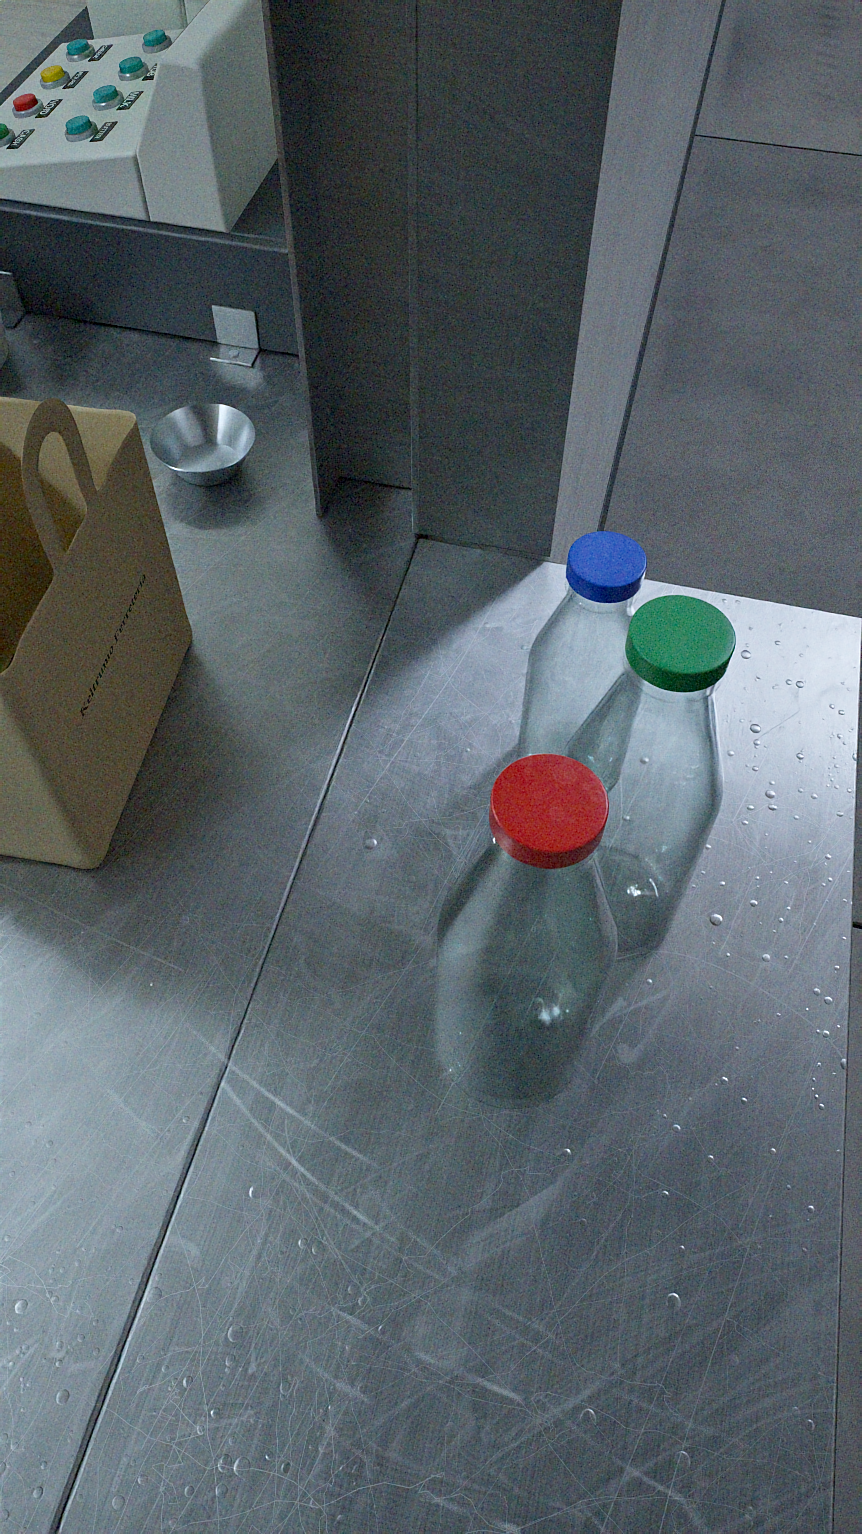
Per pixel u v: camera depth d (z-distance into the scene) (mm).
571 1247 568
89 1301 553
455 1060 624
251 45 898
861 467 2365
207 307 977
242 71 891
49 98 996
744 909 680
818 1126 605
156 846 703
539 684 781
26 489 531
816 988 651
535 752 747
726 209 2954
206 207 911
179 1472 512
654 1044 630
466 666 790
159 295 979
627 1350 542
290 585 834
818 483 2335
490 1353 540
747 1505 506
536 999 646
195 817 716
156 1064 622
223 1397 529
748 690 779
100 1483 509
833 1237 572
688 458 2379
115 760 692
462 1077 619
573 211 633
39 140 940
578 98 584
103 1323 547
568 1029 635
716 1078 619
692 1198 583
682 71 1481
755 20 3612
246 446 900
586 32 559
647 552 2215
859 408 2479
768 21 3608
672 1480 511
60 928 670
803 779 736
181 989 648
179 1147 596
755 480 2340
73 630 605
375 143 678
